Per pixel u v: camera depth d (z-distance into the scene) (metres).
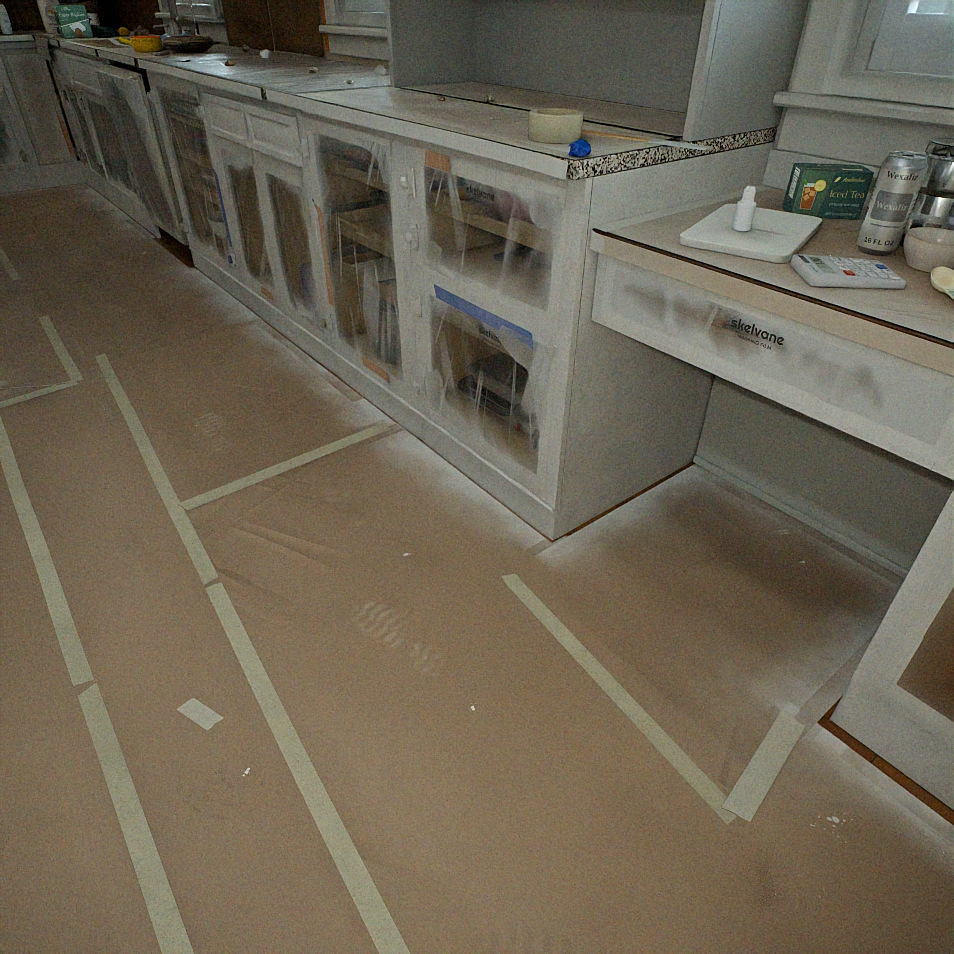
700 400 1.862
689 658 1.414
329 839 1.109
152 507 1.819
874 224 1.107
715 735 1.268
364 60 2.615
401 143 1.600
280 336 2.713
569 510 1.699
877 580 1.604
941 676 1.058
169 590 1.569
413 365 1.956
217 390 2.347
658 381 1.675
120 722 1.286
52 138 4.627
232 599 1.545
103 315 2.879
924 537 1.542
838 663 1.405
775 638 1.459
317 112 1.799
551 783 1.191
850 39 1.301
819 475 1.697
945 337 0.866
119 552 1.673
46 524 1.759
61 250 3.591
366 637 1.457
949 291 0.972
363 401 2.288
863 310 0.938
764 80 1.378
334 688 1.350
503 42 2.020
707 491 1.887
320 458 2.011
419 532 1.740
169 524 1.762
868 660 1.156
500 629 1.478
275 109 2.054
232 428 2.145
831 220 1.307
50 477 1.928
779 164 1.499
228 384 2.383
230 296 3.059
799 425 1.690
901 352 0.906
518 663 1.403
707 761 1.225
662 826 1.130
